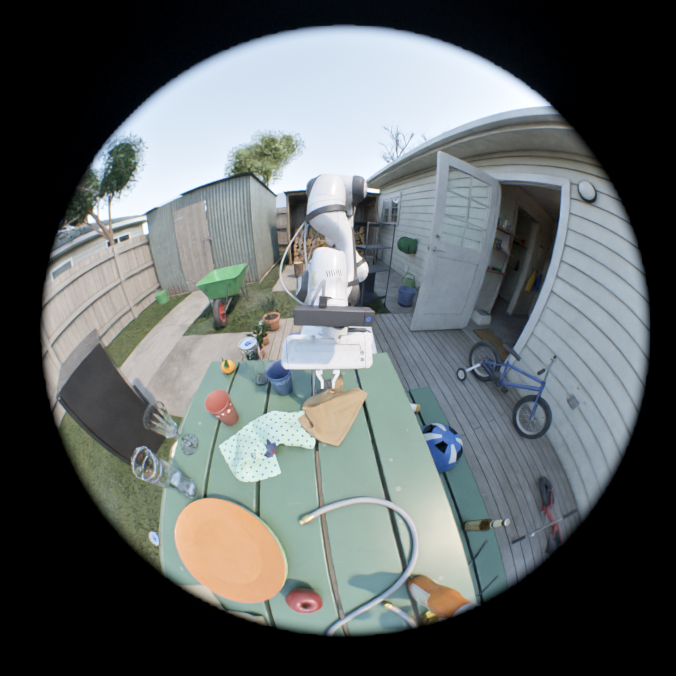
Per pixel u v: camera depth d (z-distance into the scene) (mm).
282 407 466
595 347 395
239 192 2304
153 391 1039
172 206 1959
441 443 612
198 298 2812
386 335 1999
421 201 2640
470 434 982
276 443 326
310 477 312
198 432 346
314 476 315
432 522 205
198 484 227
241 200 2402
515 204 1420
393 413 464
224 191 2202
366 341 390
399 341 1913
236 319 2145
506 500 477
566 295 676
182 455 272
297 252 4417
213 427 373
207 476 259
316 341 369
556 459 503
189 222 2295
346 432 415
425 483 291
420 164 2028
